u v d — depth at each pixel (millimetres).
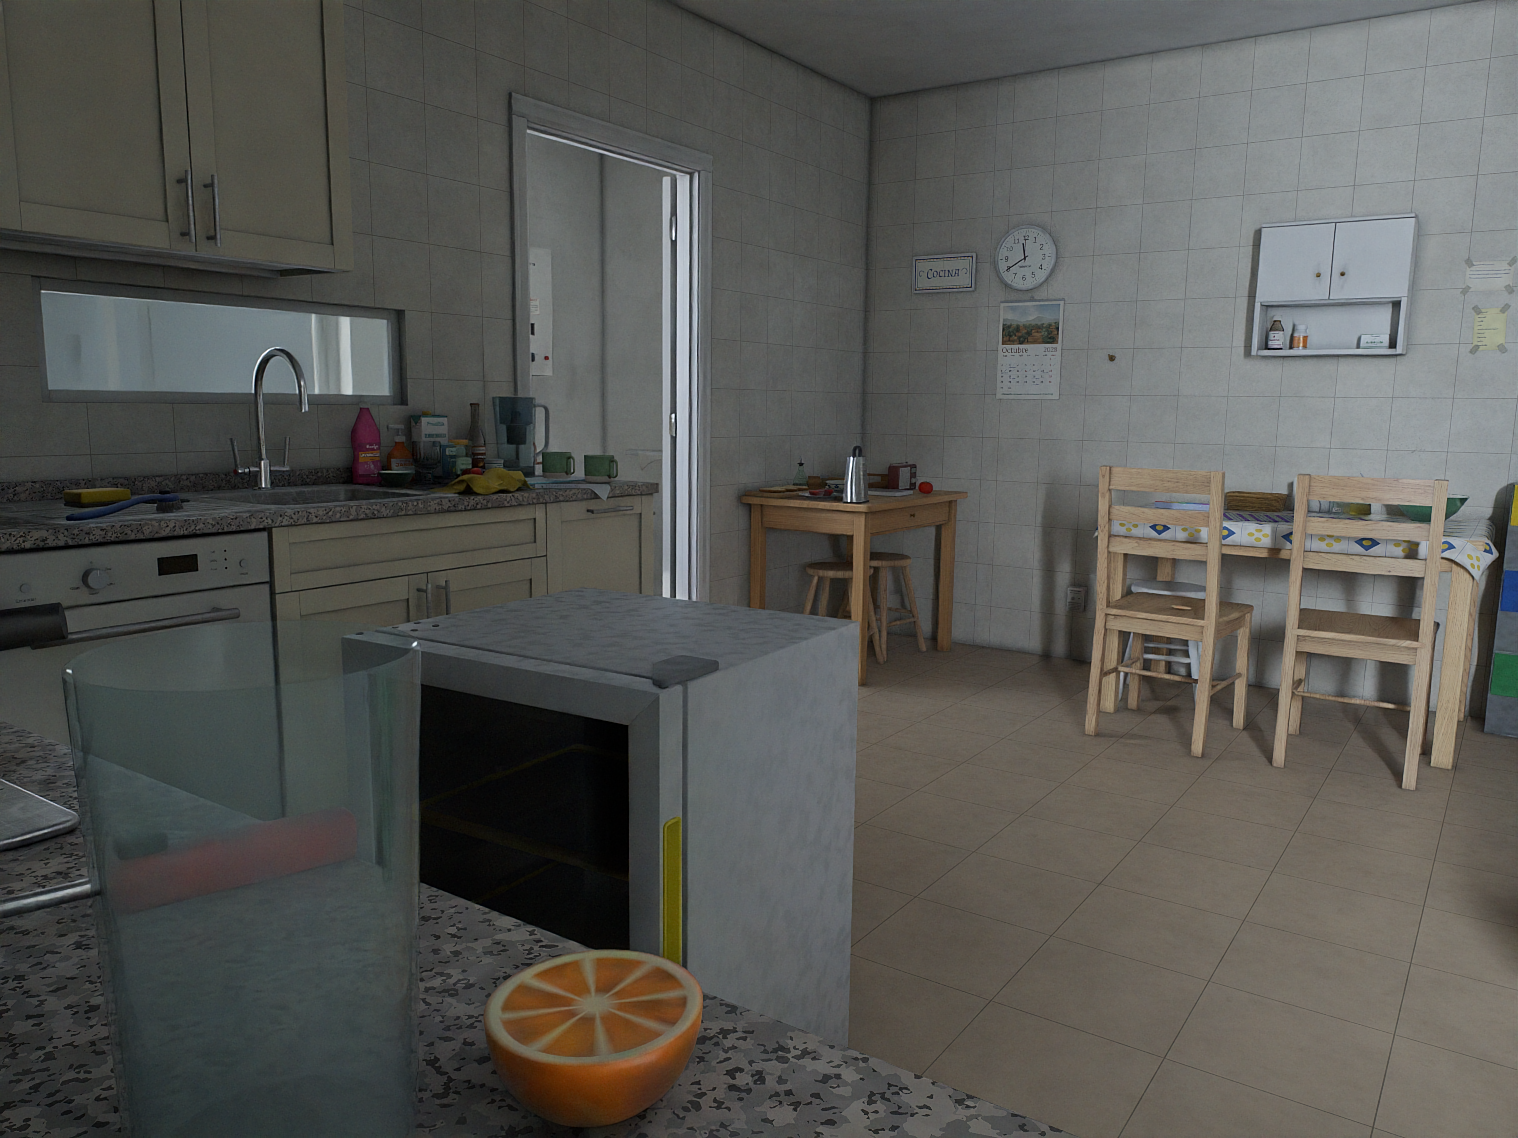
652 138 4077
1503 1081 1927
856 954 2339
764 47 4608
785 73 4748
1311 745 3851
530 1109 362
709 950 1237
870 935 2424
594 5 3794
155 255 2625
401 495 2892
